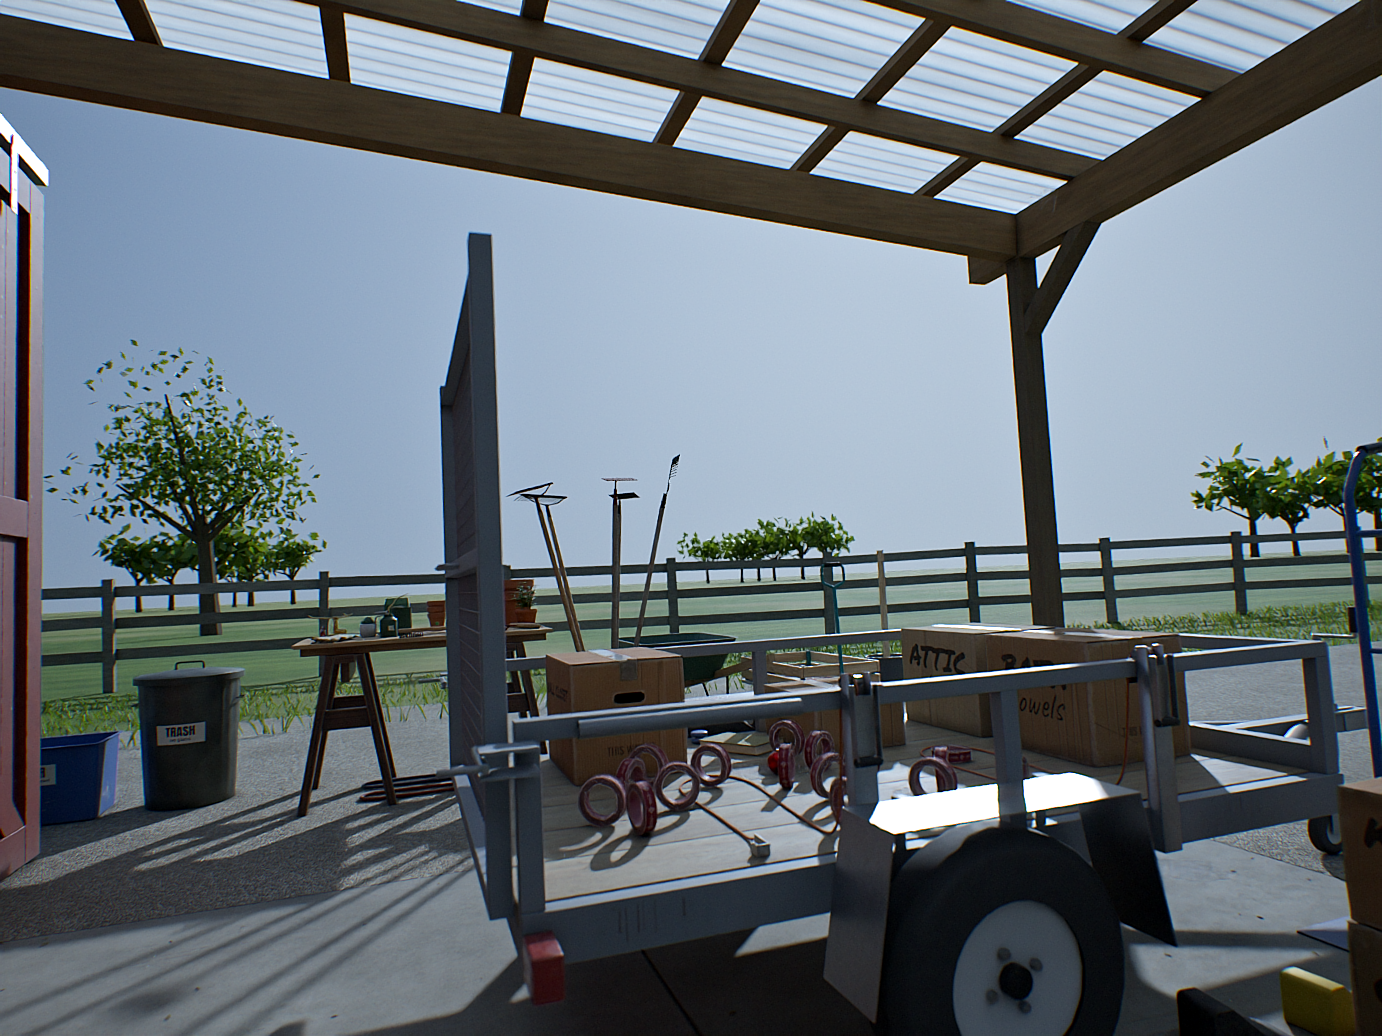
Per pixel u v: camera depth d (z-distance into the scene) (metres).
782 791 2.058
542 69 3.042
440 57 2.998
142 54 2.724
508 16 2.688
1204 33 2.747
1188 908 2.360
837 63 2.976
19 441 3.324
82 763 3.945
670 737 2.303
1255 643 2.136
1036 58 2.899
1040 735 2.320
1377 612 12.304
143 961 2.350
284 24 2.843
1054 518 3.645
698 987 2.043
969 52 2.890
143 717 4.106
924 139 3.169
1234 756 2.186
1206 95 2.838
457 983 2.126
